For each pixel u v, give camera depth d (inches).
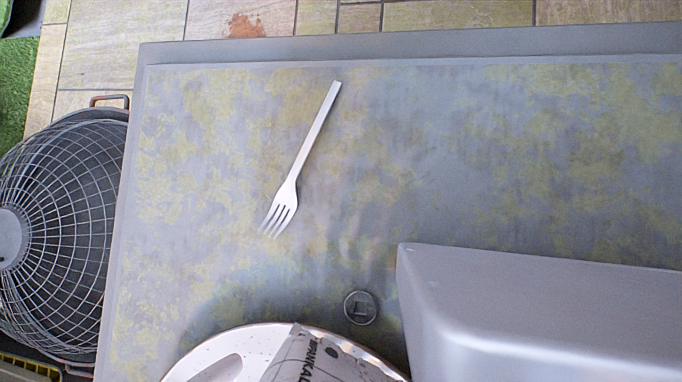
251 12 35.26
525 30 8.27
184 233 9.26
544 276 4.56
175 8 37.73
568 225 7.07
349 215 8.21
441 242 7.64
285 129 8.86
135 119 10.84
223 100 9.36
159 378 8.99
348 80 8.58
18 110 42.27
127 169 10.71
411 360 3.30
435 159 7.86
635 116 6.95
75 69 40.40
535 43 8.18
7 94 43.15
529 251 7.20
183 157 9.52
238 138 9.16
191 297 9.01
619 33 7.76
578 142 7.19
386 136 8.19
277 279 8.48
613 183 6.95
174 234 9.33
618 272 5.50
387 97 8.29
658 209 6.72
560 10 28.05
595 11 27.40
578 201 7.07
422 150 7.95
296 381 2.73
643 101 6.97
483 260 5.62
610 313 2.95
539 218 7.21
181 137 9.61
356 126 8.40
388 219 7.98
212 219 9.10
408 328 3.80
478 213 7.52
